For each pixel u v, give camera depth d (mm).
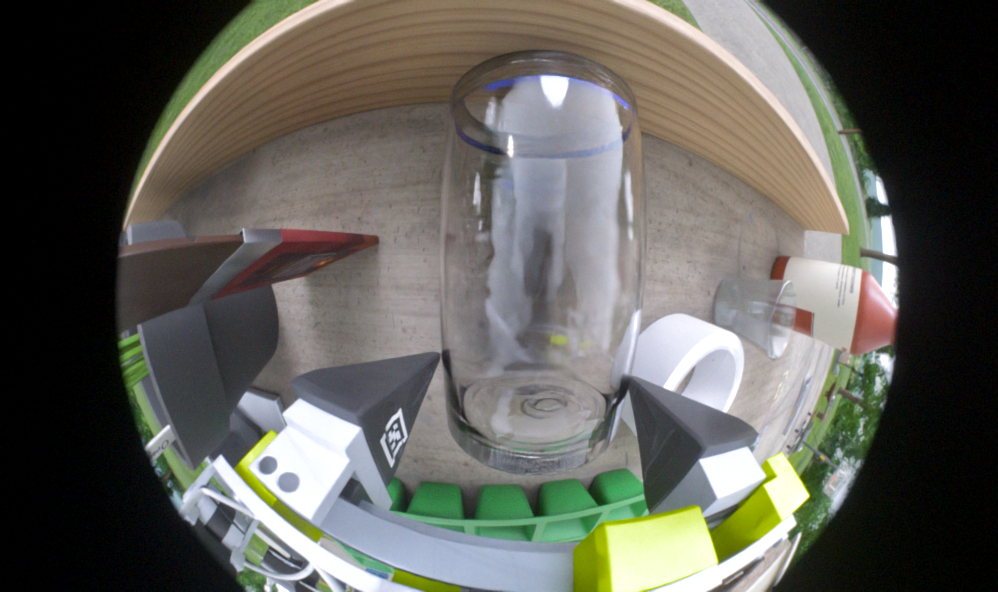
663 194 148
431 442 168
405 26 51
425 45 67
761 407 220
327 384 54
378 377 68
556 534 152
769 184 126
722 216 156
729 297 170
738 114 69
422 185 136
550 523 165
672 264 159
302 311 141
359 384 60
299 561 1018
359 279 142
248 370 96
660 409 68
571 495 163
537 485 187
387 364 80
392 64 77
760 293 176
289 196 124
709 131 102
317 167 124
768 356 198
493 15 51
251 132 83
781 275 156
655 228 152
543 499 163
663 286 161
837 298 74
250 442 137
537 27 58
